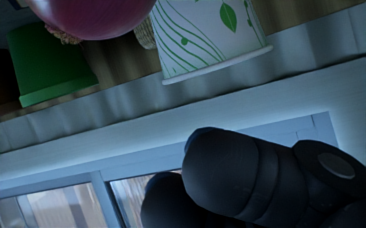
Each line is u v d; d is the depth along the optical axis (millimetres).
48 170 777
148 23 418
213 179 81
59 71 461
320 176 82
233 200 82
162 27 244
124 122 663
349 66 487
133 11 185
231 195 81
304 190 83
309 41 503
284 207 83
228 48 230
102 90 685
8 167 825
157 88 626
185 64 237
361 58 479
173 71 245
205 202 84
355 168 91
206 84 582
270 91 538
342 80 495
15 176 823
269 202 83
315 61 507
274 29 488
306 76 512
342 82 496
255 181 82
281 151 87
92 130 699
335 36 503
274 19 484
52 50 461
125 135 669
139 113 655
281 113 540
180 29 234
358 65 483
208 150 83
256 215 84
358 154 513
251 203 82
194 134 93
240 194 81
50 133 765
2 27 436
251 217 85
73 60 474
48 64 458
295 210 83
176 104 618
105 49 606
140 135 655
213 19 229
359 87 489
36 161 784
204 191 82
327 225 82
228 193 81
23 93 471
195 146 87
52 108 754
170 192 99
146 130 647
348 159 93
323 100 511
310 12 465
